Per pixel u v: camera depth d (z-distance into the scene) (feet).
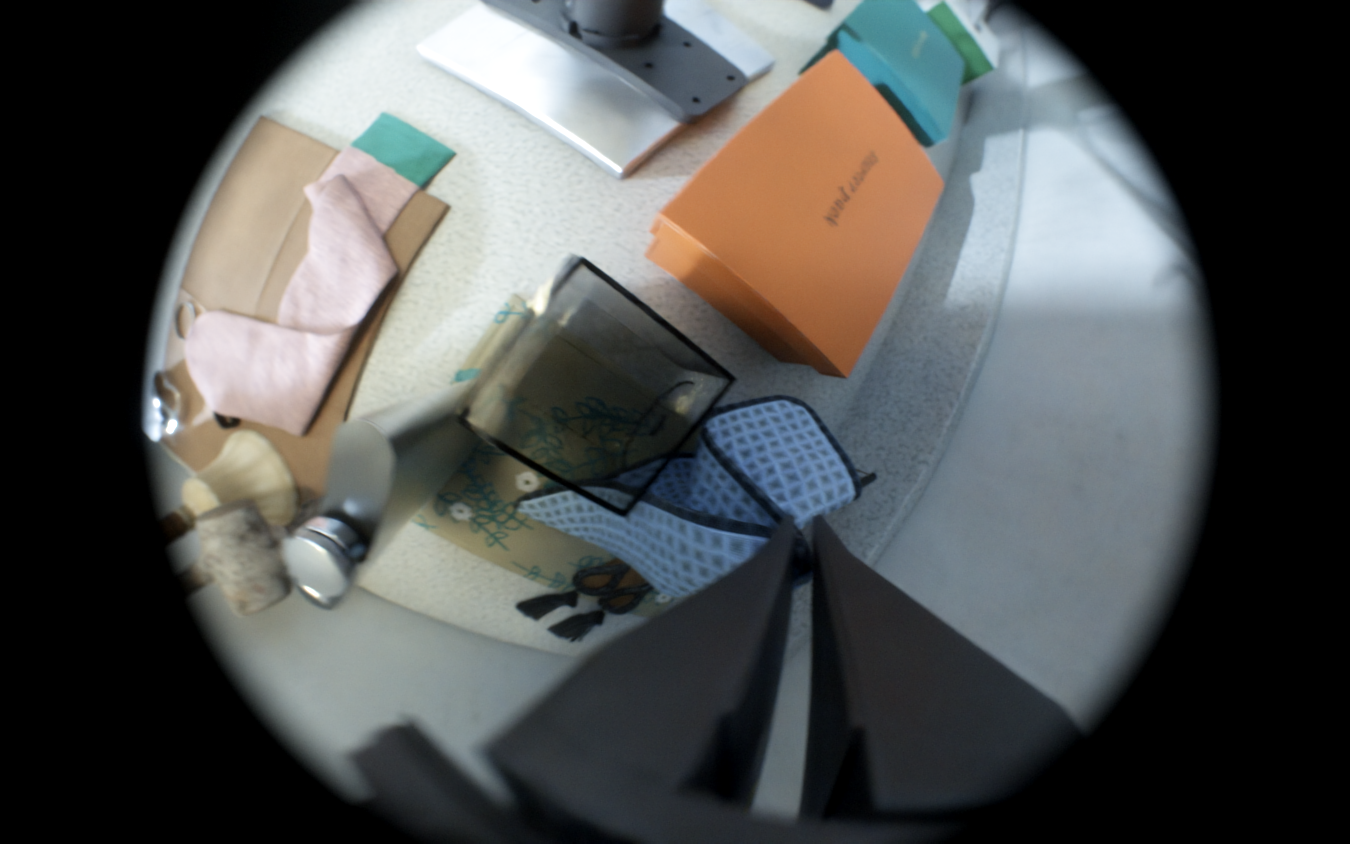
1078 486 0.285
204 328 0.243
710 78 0.431
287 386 0.355
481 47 0.307
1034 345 0.438
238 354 0.297
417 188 0.381
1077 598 0.213
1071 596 0.222
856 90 0.383
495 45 0.314
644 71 0.395
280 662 0.215
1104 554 0.206
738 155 0.363
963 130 0.749
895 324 0.779
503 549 0.597
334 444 0.181
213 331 0.257
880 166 0.435
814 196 0.411
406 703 0.341
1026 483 0.370
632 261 0.557
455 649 0.543
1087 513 0.255
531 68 0.356
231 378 0.295
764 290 0.422
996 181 0.570
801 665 0.539
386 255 0.378
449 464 0.396
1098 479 0.258
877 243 0.467
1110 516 0.220
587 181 0.492
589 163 0.482
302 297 0.342
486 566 0.597
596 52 0.359
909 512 0.547
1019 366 0.459
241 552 0.205
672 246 0.430
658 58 0.392
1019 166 0.498
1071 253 0.380
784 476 0.457
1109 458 0.251
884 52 0.375
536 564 0.628
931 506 0.520
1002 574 0.335
